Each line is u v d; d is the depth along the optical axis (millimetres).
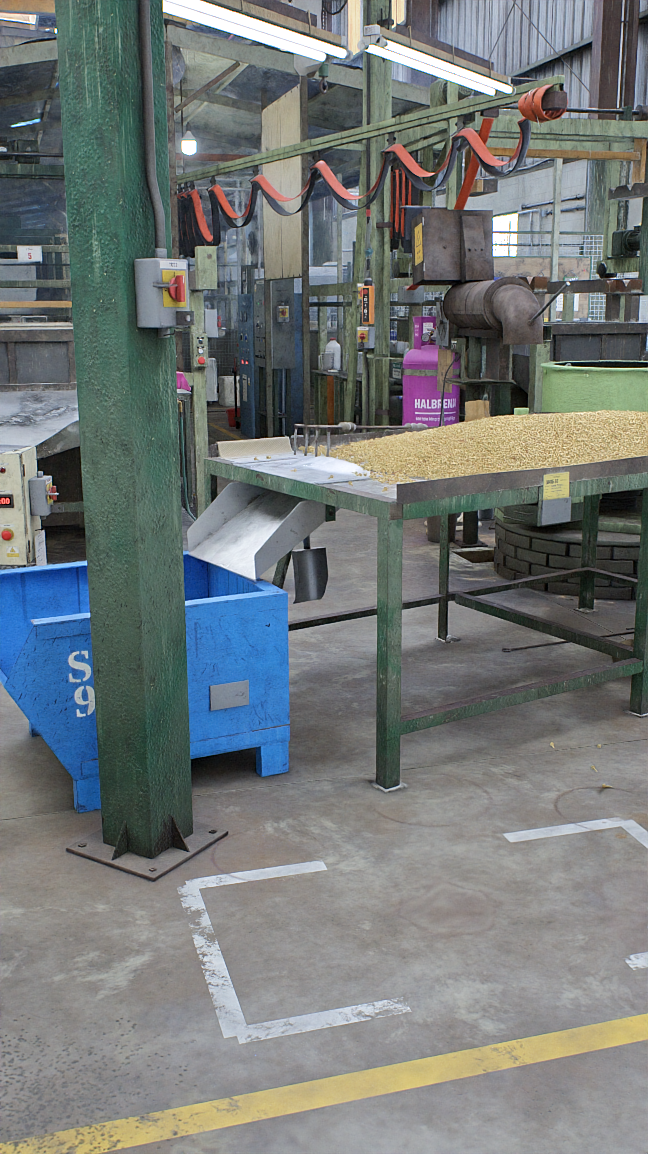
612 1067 2053
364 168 7742
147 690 2715
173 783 2846
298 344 11616
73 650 2989
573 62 13955
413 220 6410
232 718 3242
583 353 7414
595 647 3999
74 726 3035
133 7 2399
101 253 2498
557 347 7325
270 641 3243
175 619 2773
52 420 6083
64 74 2452
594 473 3446
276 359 10758
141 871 2753
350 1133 1893
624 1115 1931
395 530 3059
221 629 3167
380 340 8023
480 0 16397
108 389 2569
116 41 2370
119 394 2554
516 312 5467
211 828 2978
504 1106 1955
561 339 7348
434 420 7202
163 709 2776
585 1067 2053
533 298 5514
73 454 6622
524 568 5538
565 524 5508
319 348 10176
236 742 3257
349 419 8680
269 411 10634
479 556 6405
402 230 7612
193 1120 1925
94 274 2522
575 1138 1879
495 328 5743
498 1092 1989
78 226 2519
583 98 13792
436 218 6216
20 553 4479
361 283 7857
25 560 4486
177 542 2743
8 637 3585
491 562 6082
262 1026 2175
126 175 2443
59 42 2442
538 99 5416
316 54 3856
